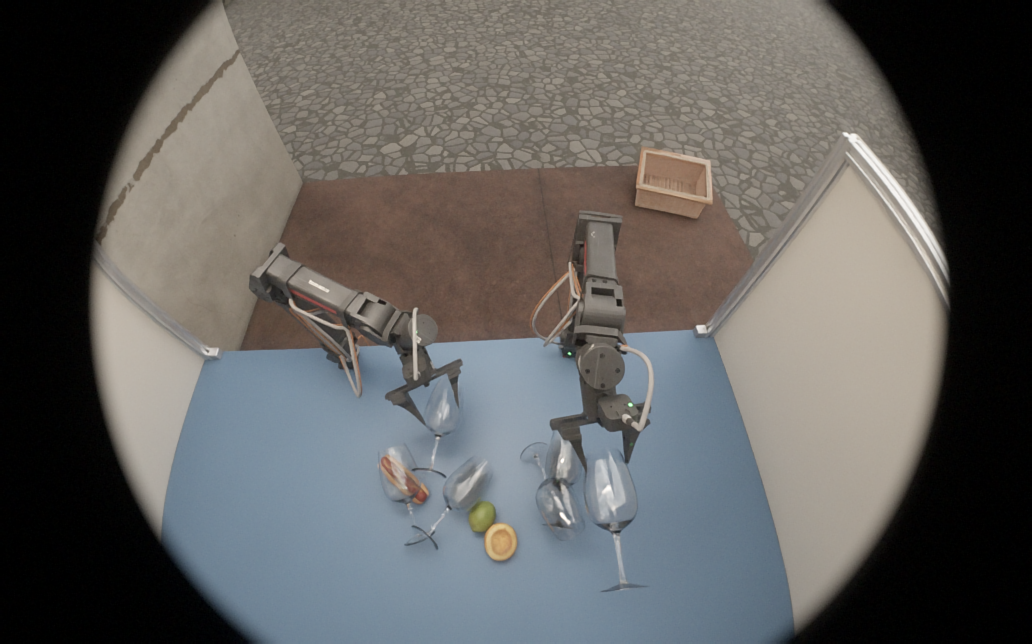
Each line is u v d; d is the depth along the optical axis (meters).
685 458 0.903
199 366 1.016
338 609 0.715
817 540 0.661
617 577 0.762
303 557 0.770
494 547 0.767
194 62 1.563
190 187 1.637
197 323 1.676
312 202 2.671
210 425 0.931
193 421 0.934
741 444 0.919
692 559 0.776
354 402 0.981
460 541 0.803
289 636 0.672
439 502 0.849
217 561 0.744
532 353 1.065
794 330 0.758
